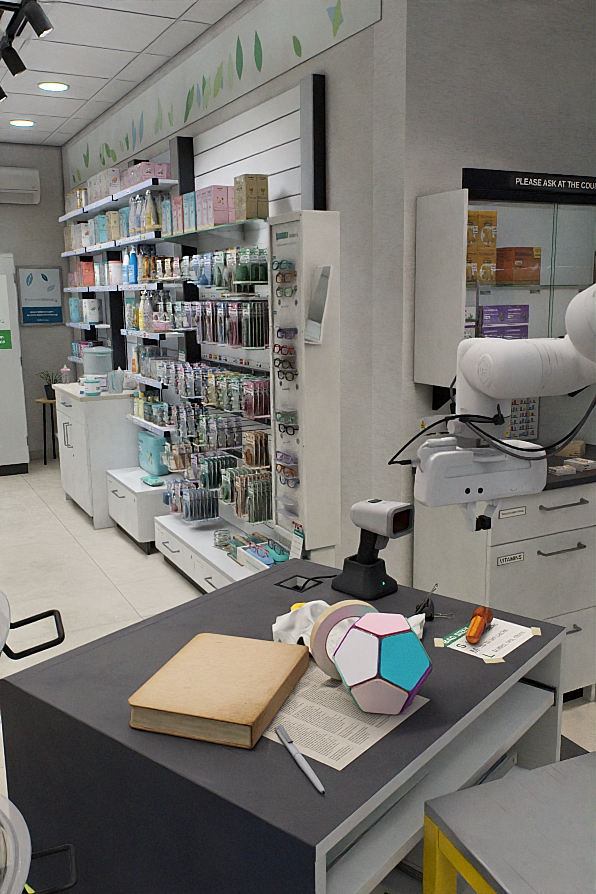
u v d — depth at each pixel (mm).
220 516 4612
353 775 927
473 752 1154
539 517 2735
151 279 4737
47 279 7481
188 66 4419
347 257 3167
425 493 1071
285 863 841
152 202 4541
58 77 5029
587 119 3126
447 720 1042
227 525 4467
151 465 5129
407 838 975
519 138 2988
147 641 1292
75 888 1133
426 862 958
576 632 2917
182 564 4274
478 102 2877
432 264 2774
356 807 870
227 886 910
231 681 1082
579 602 2899
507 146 2968
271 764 951
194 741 1002
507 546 2688
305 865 822
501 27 2870
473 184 2602
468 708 1071
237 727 984
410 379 2937
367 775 927
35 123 6331
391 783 919
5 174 6995
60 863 1150
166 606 4029
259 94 3703
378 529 1416
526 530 2717
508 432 1084
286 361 2843
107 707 1088
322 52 3180
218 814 900
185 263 3976
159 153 5001
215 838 911
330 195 3234
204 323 3906
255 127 3708
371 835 981
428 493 1070
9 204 7233
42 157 7298
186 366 4376
